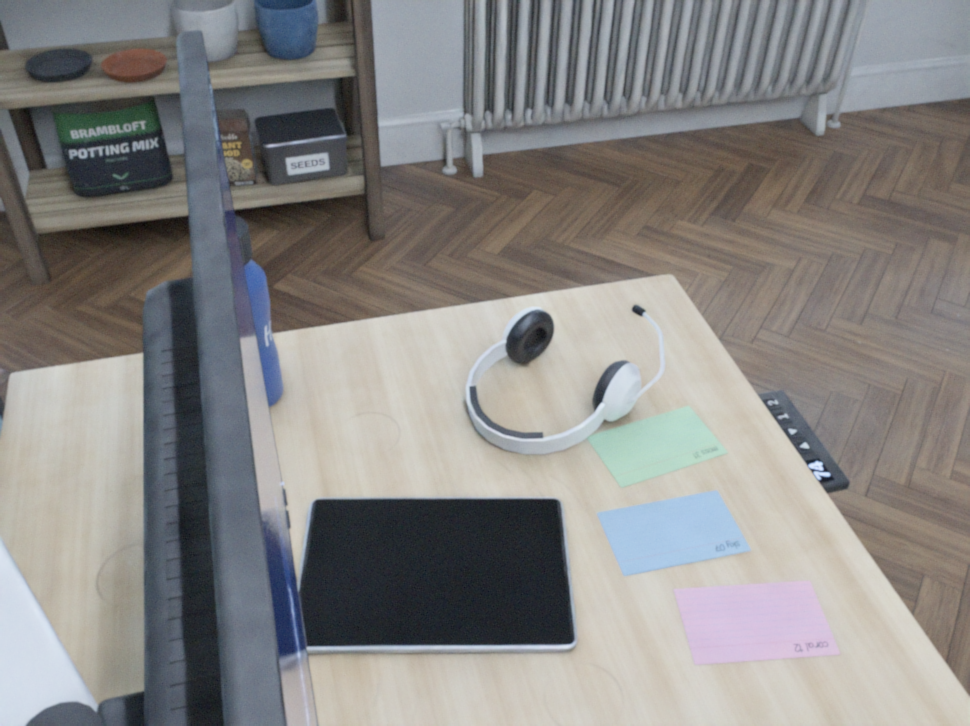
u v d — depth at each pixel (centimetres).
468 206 271.4
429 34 265.8
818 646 81.9
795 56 290.5
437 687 78.4
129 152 240.1
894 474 197.0
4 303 234.3
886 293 243.9
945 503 191.3
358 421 101.4
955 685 79.4
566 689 78.5
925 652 81.7
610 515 92.3
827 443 203.3
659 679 79.3
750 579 87.0
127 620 82.6
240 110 243.5
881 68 313.1
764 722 76.6
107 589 85.0
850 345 228.0
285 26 225.0
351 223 263.7
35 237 232.5
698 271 249.6
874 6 297.6
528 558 87.4
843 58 289.7
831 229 265.8
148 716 28.7
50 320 229.7
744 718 76.8
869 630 83.2
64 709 37.1
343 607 83.1
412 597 84.0
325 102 270.8
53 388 104.4
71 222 236.4
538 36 260.4
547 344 108.8
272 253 252.3
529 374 107.5
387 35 262.9
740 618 83.8
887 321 235.2
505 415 102.5
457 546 88.3
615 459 97.8
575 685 78.8
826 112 317.9
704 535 90.7
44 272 237.8
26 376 105.7
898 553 181.7
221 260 34.5
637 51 271.2
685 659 80.8
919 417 209.8
